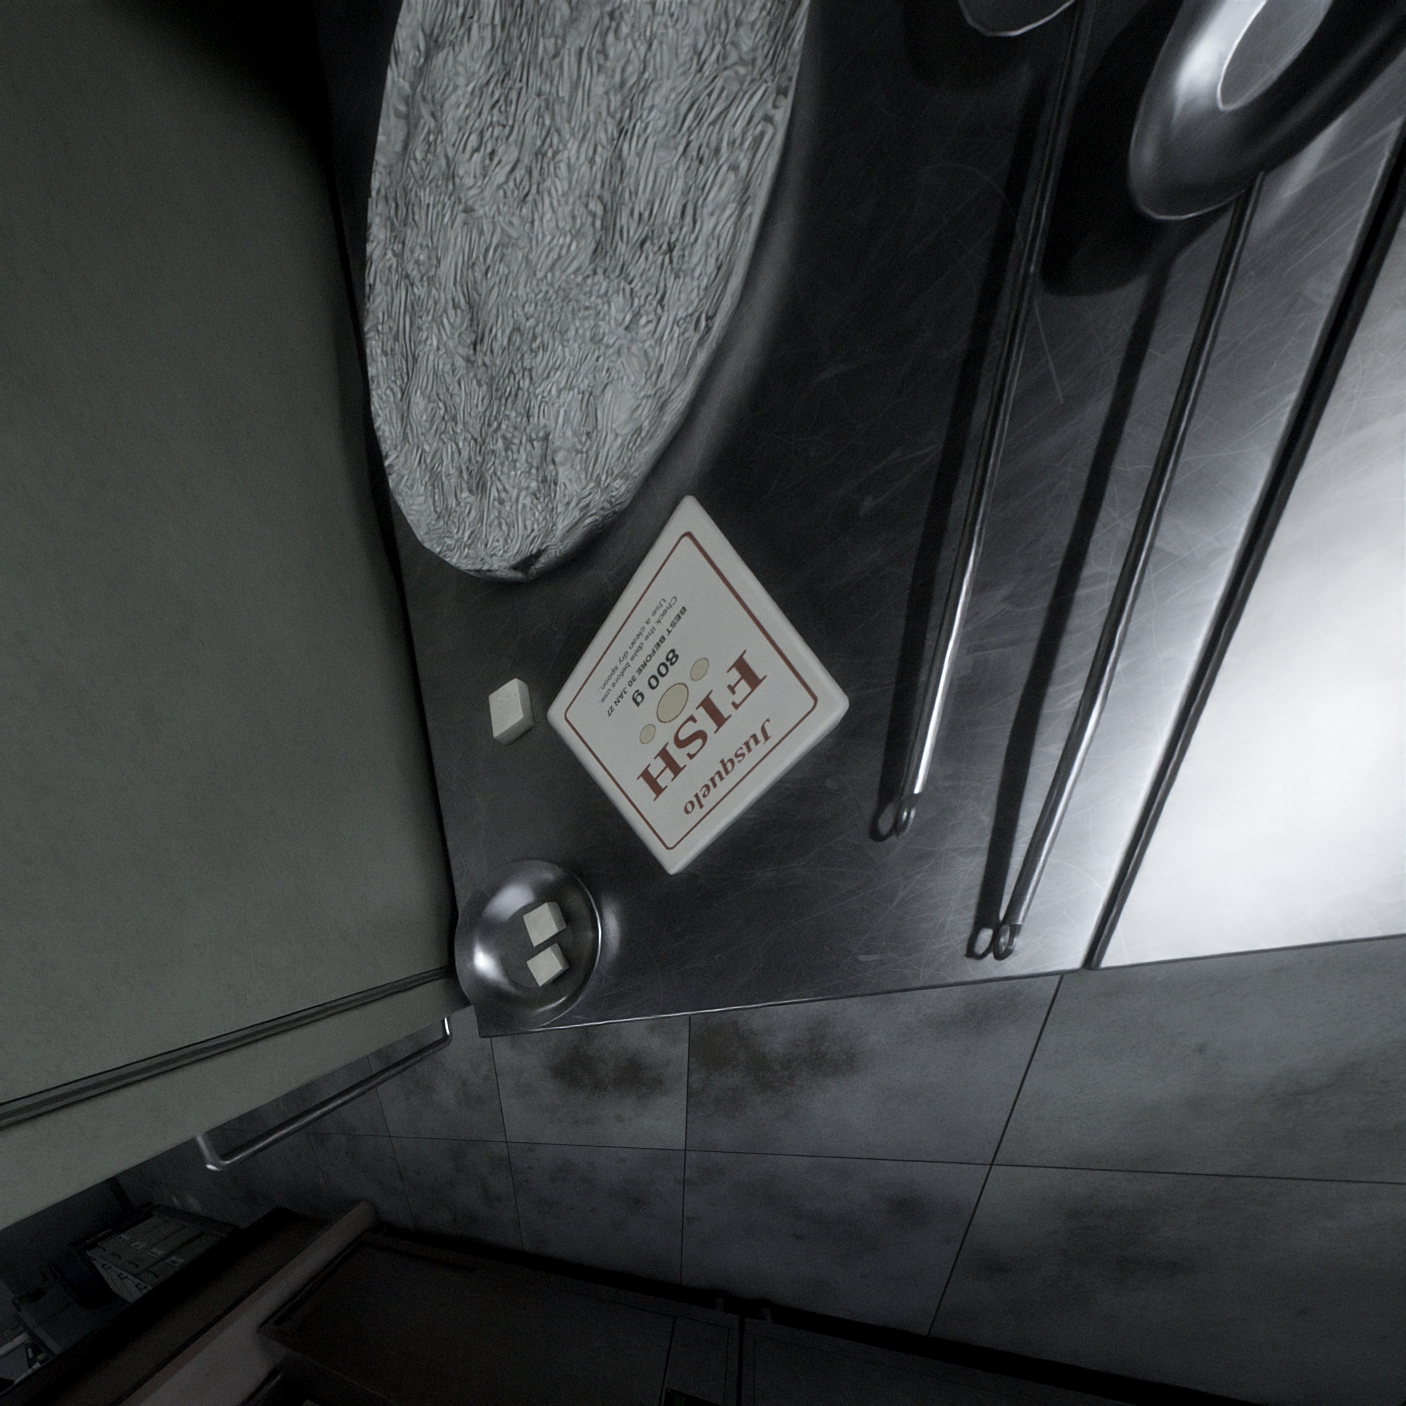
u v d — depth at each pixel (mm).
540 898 479
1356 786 238
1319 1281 817
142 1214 4239
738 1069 1163
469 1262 1884
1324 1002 692
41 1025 246
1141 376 221
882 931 356
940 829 318
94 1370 2014
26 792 235
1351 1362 840
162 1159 3768
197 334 285
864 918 358
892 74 220
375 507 417
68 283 234
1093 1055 838
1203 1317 917
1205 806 262
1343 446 206
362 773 428
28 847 237
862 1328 1297
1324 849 250
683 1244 1485
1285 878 259
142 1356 2023
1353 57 175
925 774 299
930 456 259
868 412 263
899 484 268
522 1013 536
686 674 324
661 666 329
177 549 284
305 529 358
